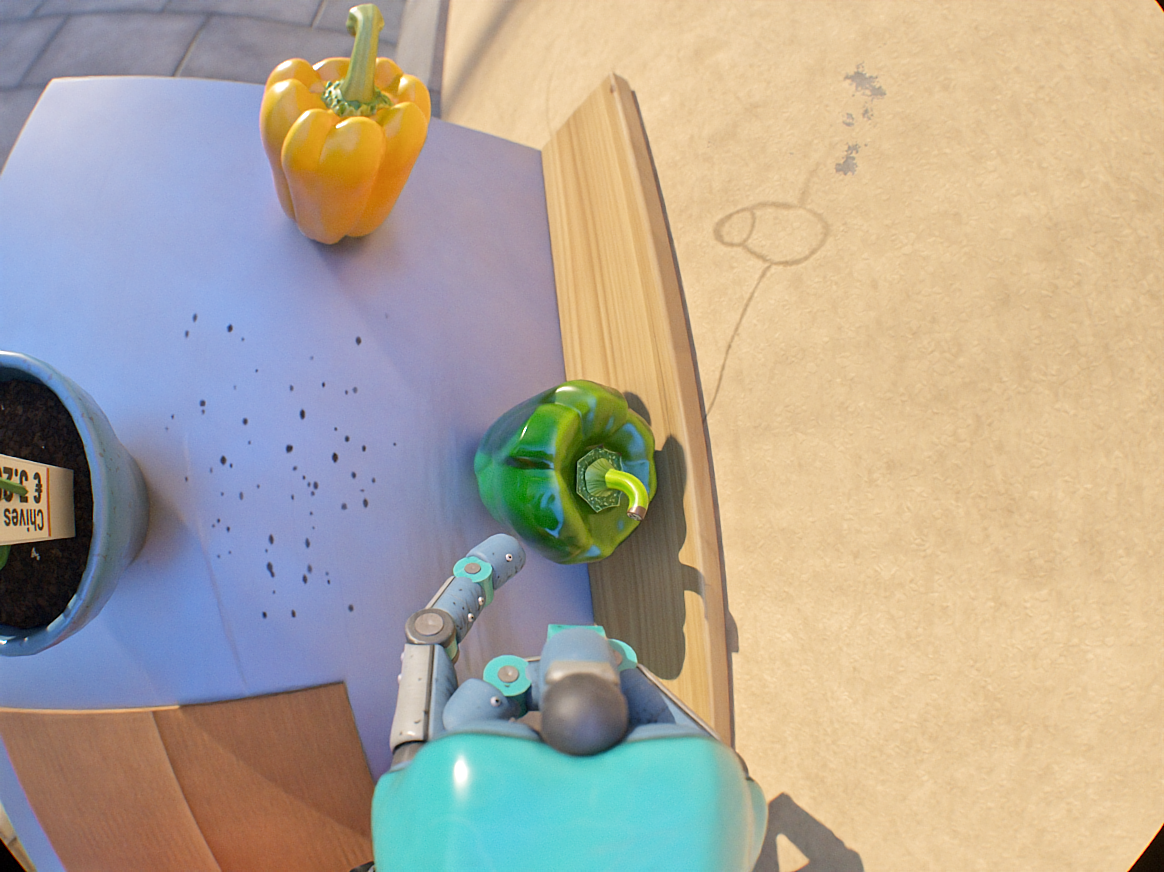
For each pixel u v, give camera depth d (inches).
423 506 9.12
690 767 2.15
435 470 9.44
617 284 10.14
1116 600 2.77
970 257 4.70
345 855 5.85
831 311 6.75
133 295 5.98
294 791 5.83
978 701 4.22
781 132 7.14
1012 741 3.55
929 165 4.97
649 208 9.41
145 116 5.99
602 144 10.46
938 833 3.98
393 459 8.93
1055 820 2.38
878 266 5.97
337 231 7.73
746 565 8.22
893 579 5.77
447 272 10.47
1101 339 3.17
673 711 3.67
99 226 5.45
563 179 12.01
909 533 5.62
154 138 6.19
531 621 10.03
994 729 3.86
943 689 4.75
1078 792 2.28
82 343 5.22
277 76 5.43
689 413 8.75
